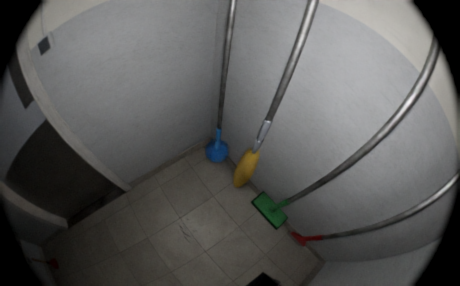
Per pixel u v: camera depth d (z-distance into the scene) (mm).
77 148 462
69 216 656
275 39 394
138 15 311
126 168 829
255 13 376
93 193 792
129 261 658
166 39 468
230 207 1025
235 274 730
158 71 561
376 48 165
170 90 684
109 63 375
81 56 263
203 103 923
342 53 256
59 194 507
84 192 711
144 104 634
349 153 379
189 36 521
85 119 434
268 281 695
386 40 125
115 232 762
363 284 232
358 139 333
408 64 101
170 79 636
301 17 278
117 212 859
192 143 1171
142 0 270
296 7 264
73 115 372
